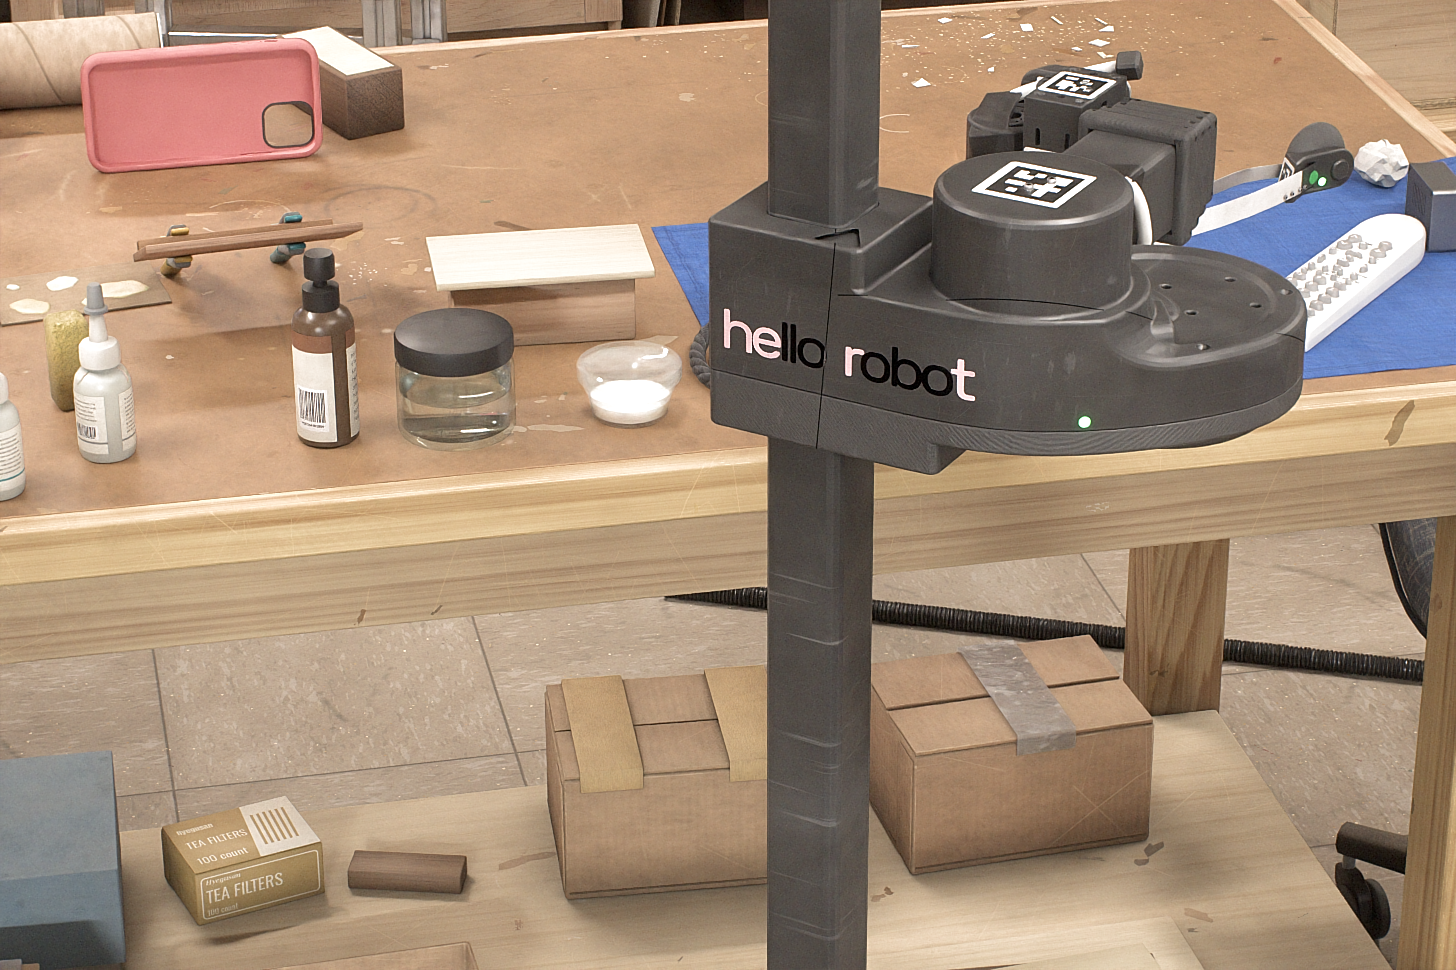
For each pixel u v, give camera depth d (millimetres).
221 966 2605
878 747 2756
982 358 1504
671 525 2110
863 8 1505
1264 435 2095
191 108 2439
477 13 4777
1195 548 2870
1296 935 2636
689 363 2151
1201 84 2588
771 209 1547
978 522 2153
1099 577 3549
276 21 4724
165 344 2179
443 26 4589
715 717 2715
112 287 2252
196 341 2183
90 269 2280
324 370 2023
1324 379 2127
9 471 1981
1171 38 2678
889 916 2661
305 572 2073
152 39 2535
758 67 2624
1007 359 1502
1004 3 2753
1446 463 2204
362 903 2680
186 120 2442
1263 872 2713
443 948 2520
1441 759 2309
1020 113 1820
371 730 3284
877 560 2149
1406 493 2207
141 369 2146
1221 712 3307
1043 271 1485
